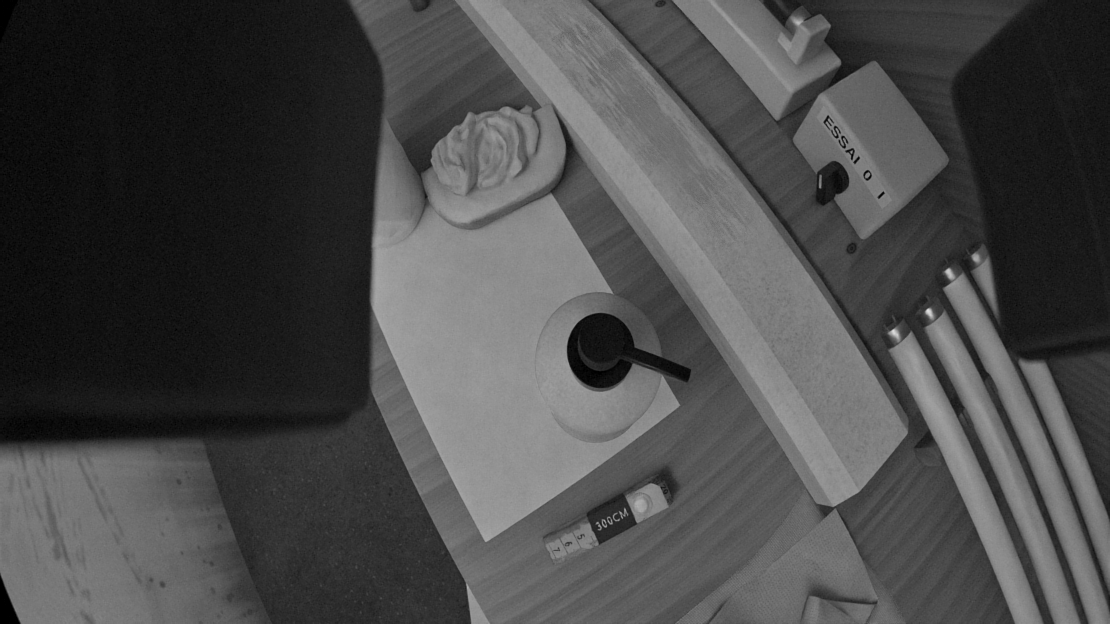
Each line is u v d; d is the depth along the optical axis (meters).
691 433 0.352
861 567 0.314
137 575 0.752
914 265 0.374
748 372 0.331
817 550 0.322
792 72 0.374
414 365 0.372
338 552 1.153
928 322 0.330
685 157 0.354
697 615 0.317
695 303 0.357
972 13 0.265
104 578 0.660
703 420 0.354
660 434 0.353
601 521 0.320
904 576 0.312
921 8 0.308
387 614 1.111
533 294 0.382
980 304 0.323
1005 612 0.291
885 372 0.354
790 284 0.328
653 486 0.318
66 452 0.706
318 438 1.229
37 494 0.587
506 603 0.327
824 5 0.409
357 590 1.127
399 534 1.163
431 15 0.460
